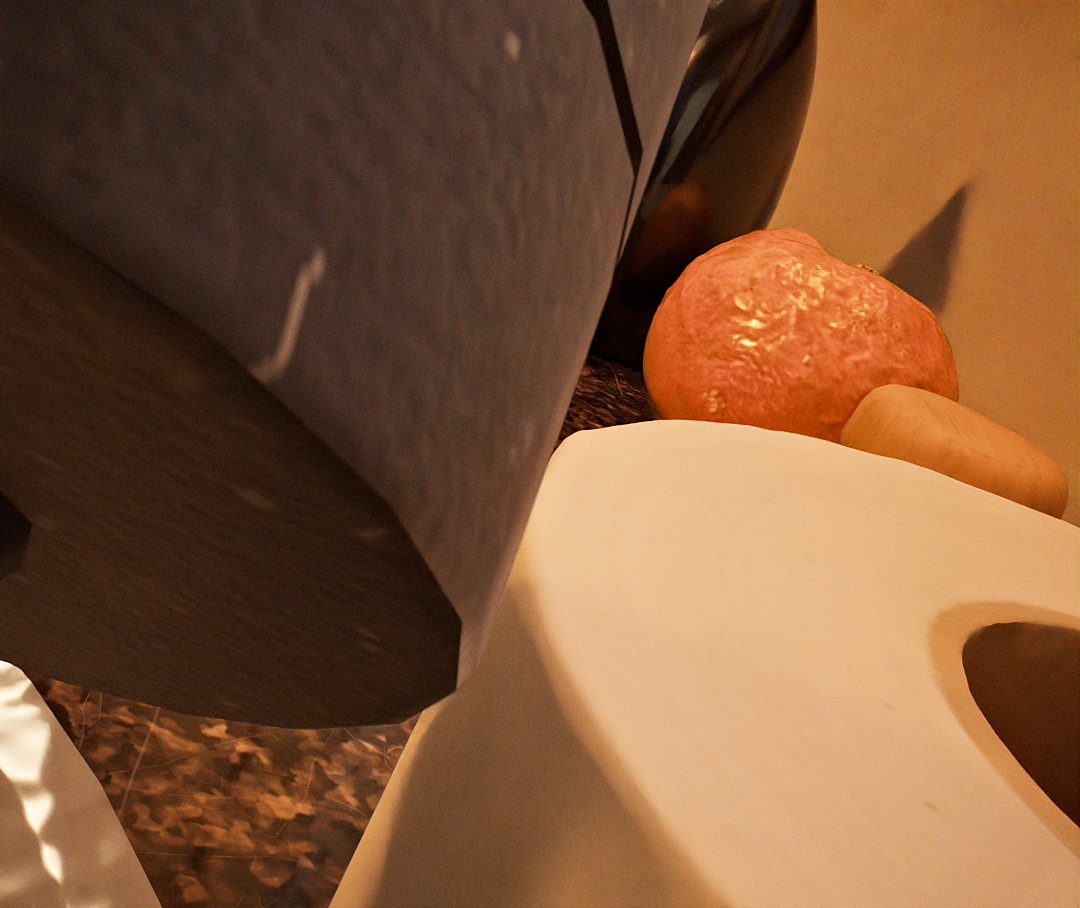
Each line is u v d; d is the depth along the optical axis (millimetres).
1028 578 167
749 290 321
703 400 322
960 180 443
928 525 170
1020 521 189
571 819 94
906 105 491
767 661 113
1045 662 157
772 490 156
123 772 159
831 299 316
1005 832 102
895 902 87
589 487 135
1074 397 358
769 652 115
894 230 469
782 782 95
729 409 317
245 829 158
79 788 135
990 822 102
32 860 127
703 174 384
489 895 99
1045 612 157
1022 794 110
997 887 94
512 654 109
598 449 147
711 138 382
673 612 114
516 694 105
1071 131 399
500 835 100
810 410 311
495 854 100
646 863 86
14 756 137
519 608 111
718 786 92
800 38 388
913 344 317
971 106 452
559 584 112
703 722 100
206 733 171
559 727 98
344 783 173
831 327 313
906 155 479
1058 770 163
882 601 138
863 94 524
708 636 111
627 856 88
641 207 386
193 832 154
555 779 96
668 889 85
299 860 157
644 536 128
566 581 113
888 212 477
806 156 550
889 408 225
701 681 105
